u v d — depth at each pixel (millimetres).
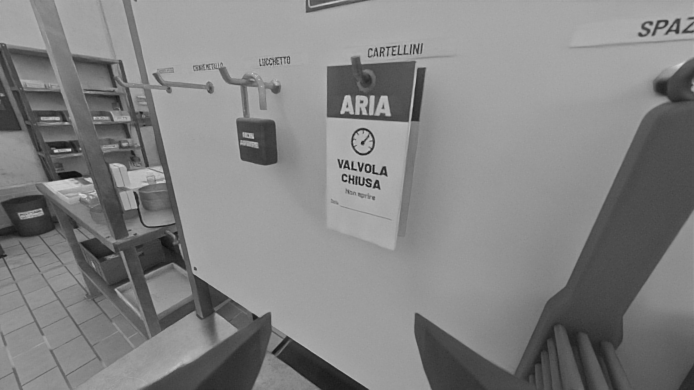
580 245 145
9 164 2381
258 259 336
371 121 150
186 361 432
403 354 245
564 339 132
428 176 181
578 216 142
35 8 638
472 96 153
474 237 176
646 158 100
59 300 1672
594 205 137
